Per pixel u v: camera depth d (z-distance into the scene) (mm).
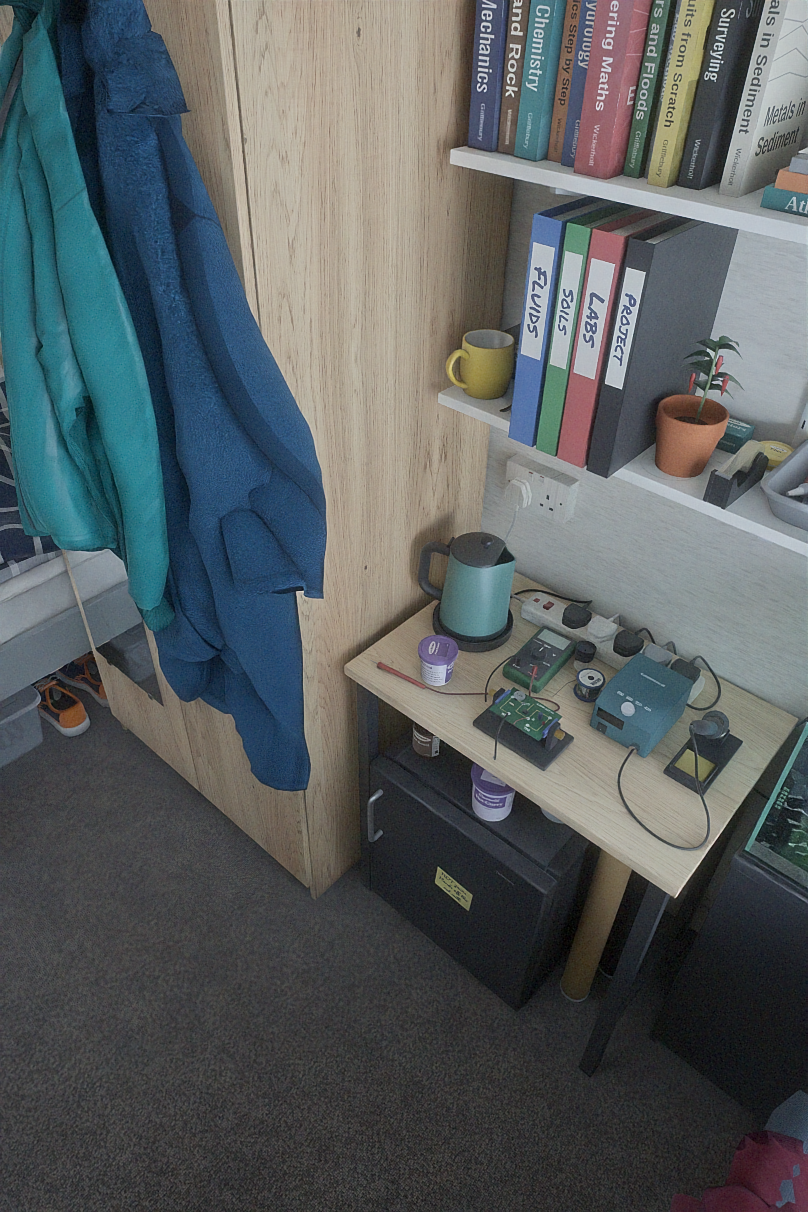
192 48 887
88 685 2425
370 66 1011
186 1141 1570
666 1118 1622
